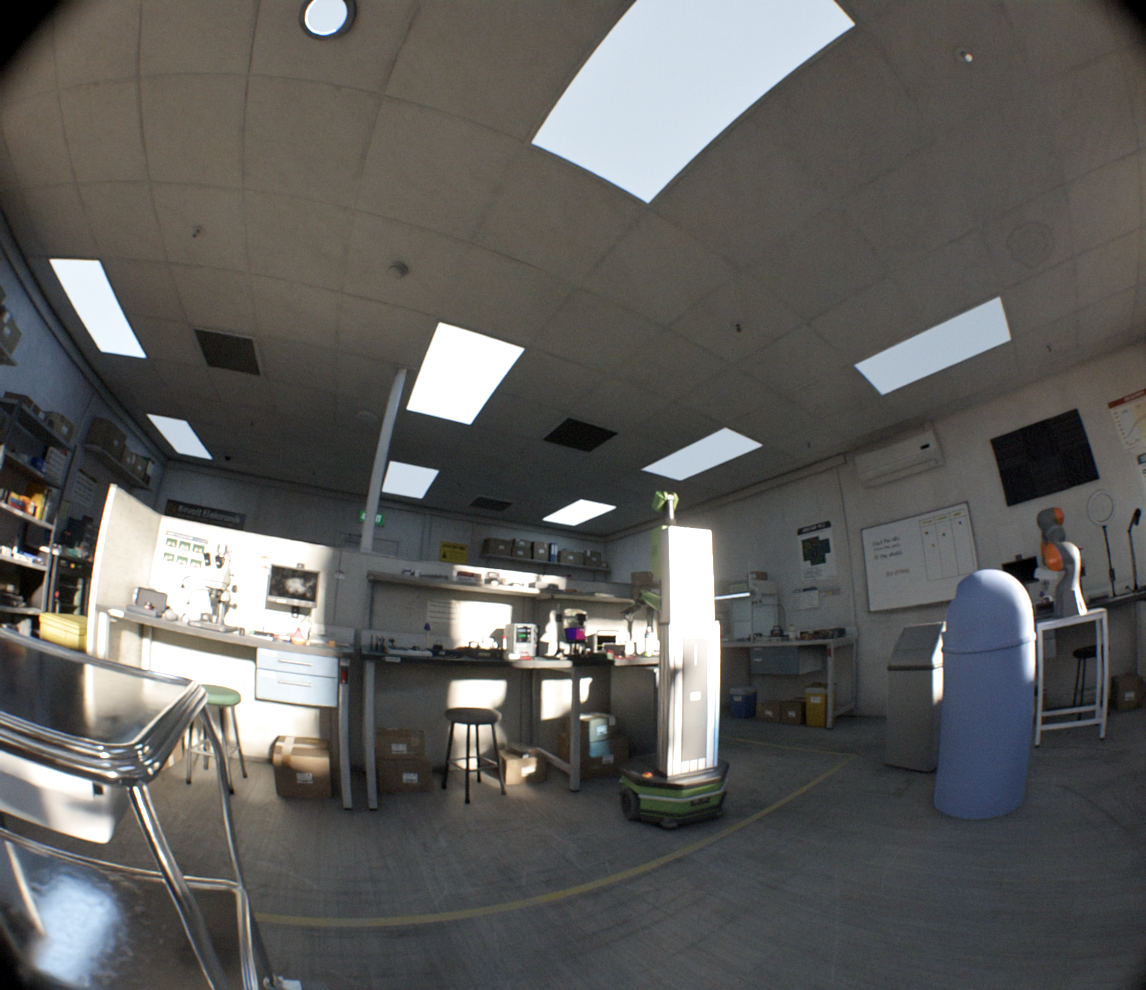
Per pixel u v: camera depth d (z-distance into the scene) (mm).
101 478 2218
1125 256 656
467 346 2403
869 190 1164
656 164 1246
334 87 760
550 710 2582
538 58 815
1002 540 2263
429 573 2392
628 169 1278
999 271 1286
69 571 1477
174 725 248
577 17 665
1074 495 1722
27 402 853
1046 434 1939
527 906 889
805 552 3988
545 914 854
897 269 1540
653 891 984
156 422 2791
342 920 630
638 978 570
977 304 1559
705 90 907
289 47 528
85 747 112
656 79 887
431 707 2186
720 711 4111
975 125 650
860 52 597
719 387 2823
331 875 829
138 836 501
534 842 1339
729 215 1462
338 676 1615
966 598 1233
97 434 1935
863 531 3435
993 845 661
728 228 1533
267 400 2787
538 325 2252
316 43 559
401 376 2557
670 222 1535
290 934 490
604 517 6151
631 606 2561
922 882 669
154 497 3468
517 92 943
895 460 3076
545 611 2749
